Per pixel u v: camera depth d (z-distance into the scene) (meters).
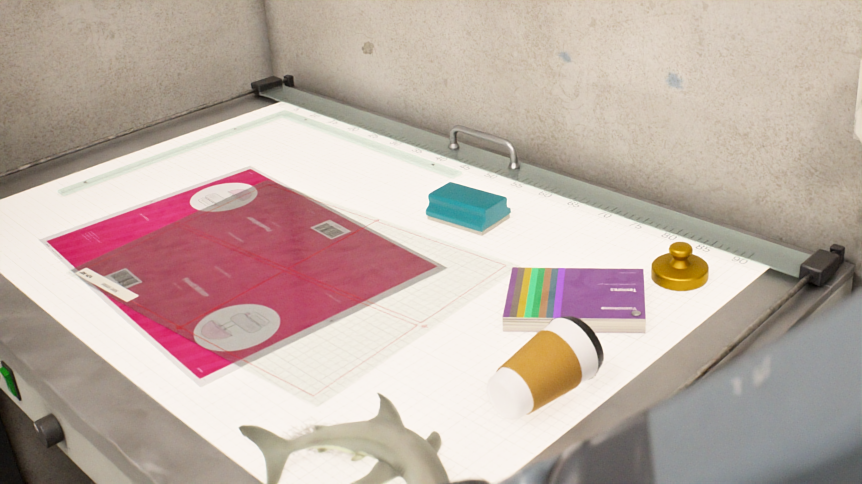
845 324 0.323
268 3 1.752
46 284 1.093
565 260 1.153
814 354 0.330
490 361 0.965
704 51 1.200
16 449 1.553
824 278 1.087
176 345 0.982
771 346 0.355
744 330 0.982
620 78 1.297
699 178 1.268
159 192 1.328
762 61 1.154
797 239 1.203
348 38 1.634
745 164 1.216
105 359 0.959
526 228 1.229
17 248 1.173
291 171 1.393
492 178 1.369
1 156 1.432
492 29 1.415
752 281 1.106
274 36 1.772
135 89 1.594
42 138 1.481
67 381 0.919
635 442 0.404
